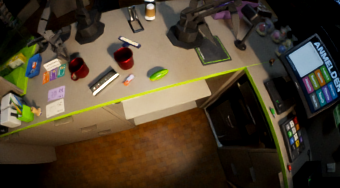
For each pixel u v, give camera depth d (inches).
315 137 20.31
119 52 23.19
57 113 20.24
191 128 59.44
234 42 29.94
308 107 17.17
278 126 23.31
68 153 49.15
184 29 24.72
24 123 18.20
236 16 10.35
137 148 54.29
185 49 27.62
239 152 38.26
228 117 42.22
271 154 24.32
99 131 42.76
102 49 26.05
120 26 28.85
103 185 46.47
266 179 26.06
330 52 12.87
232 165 42.95
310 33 117.75
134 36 27.88
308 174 15.43
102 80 22.37
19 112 16.47
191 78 25.24
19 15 68.41
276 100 24.52
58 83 22.42
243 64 27.89
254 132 39.19
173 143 56.45
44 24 13.99
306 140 22.54
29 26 77.93
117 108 32.19
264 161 26.87
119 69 24.64
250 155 32.64
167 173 51.58
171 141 56.69
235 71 29.34
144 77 24.47
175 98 42.98
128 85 23.65
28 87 21.15
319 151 18.58
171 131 58.24
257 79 26.87
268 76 27.64
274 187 22.81
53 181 42.13
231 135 45.04
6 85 14.40
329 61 13.18
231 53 28.65
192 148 56.29
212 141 58.02
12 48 67.22
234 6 10.12
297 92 19.09
